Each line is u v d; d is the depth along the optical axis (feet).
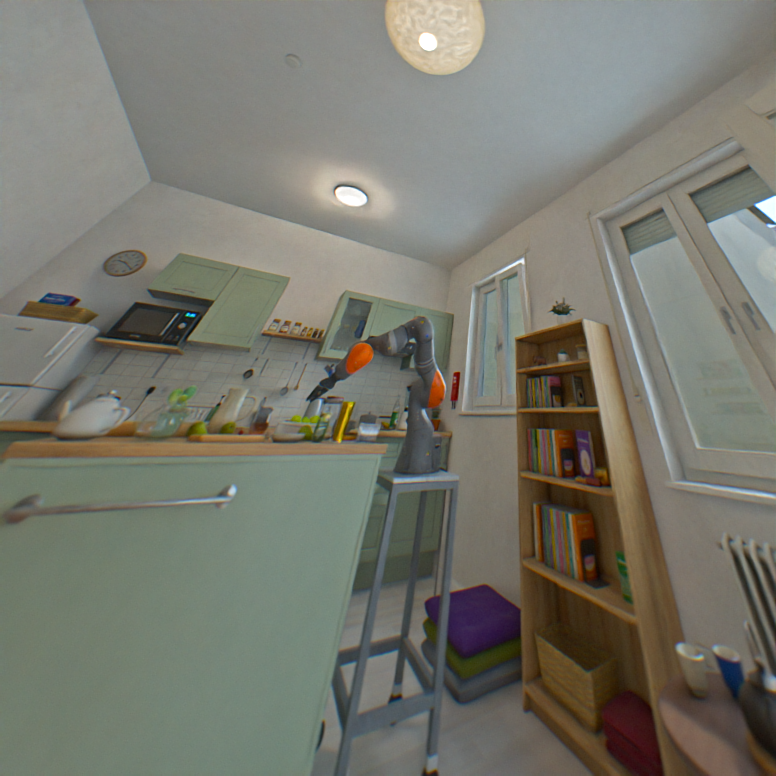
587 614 4.674
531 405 6.650
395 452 8.560
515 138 8.281
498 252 12.146
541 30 5.998
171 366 8.172
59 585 2.566
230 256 10.385
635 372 5.709
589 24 5.880
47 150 6.579
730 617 3.583
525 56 6.431
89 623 2.549
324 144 8.697
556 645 4.613
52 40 5.683
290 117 7.950
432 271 14.819
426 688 3.624
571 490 5.684
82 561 2.678
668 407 5.348
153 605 2.748
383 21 5.958
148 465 3.150
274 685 2.861
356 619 5.940
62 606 2.526
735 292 5.203
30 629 2.410
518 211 11.107
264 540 3.300
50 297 6.984
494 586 6.213
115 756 2.330
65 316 6.880
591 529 4.925
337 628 3.247
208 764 2.503
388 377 11.040
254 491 3.452
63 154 6.962
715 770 2.105
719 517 4.005
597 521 5.105
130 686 2.501
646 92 7.024
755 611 3.343
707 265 5.803
